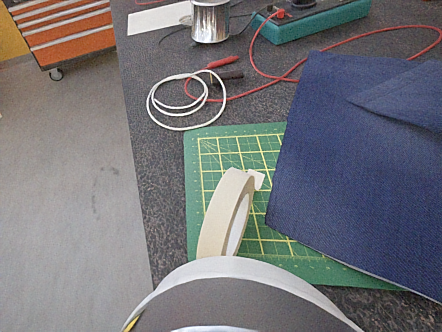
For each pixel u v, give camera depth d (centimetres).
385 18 48.0
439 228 22.2
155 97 47.0
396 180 26.6
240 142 35.4
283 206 27.9
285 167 31.0
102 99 193.7
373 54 42.0
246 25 57.7
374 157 29.0
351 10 47.8
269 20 49.5
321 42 47.3
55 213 132.8
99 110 185.0
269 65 46.0
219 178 32.3
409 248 22.0
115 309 97.1
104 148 157.4
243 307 5.4
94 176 143.9
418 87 34.0
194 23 53.7
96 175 144.1
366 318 20.9
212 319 5.1
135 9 79.7
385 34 44.8
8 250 124.2
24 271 115.2
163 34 63.7
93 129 172.0
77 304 101.2
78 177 146.0
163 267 26.9
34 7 185.3
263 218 27.8
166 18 69.7
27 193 146.3
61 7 187.5
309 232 25.6
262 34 52.3
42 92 220.7
